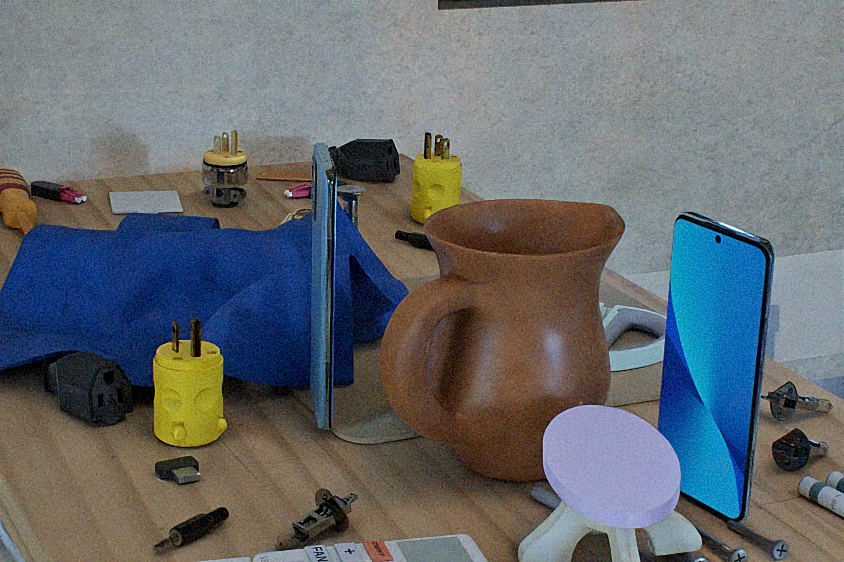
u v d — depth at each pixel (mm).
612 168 1814
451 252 933
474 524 933
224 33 1596
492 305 935
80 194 1468
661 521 887
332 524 917
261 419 1055
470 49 1705
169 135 1602
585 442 885
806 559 909
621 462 868
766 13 1839
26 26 1519
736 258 910
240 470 987
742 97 1857
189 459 981
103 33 1549
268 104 1634
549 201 1012
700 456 955
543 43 1737
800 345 1988
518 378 939
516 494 970
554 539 880
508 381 940
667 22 1791
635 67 1790
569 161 1790
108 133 1577
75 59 1545
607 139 1801
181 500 948
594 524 875
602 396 967
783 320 1967
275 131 1645
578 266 928
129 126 1584
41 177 1563
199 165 1623
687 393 956
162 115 1594
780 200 1918
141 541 902
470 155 1739
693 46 1813
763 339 907
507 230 1009
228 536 911
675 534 891
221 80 1608
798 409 1098
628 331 1209
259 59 1617
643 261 1864
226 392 1093
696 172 1860
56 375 1063
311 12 1625
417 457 1011
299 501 952
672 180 1850
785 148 1900
